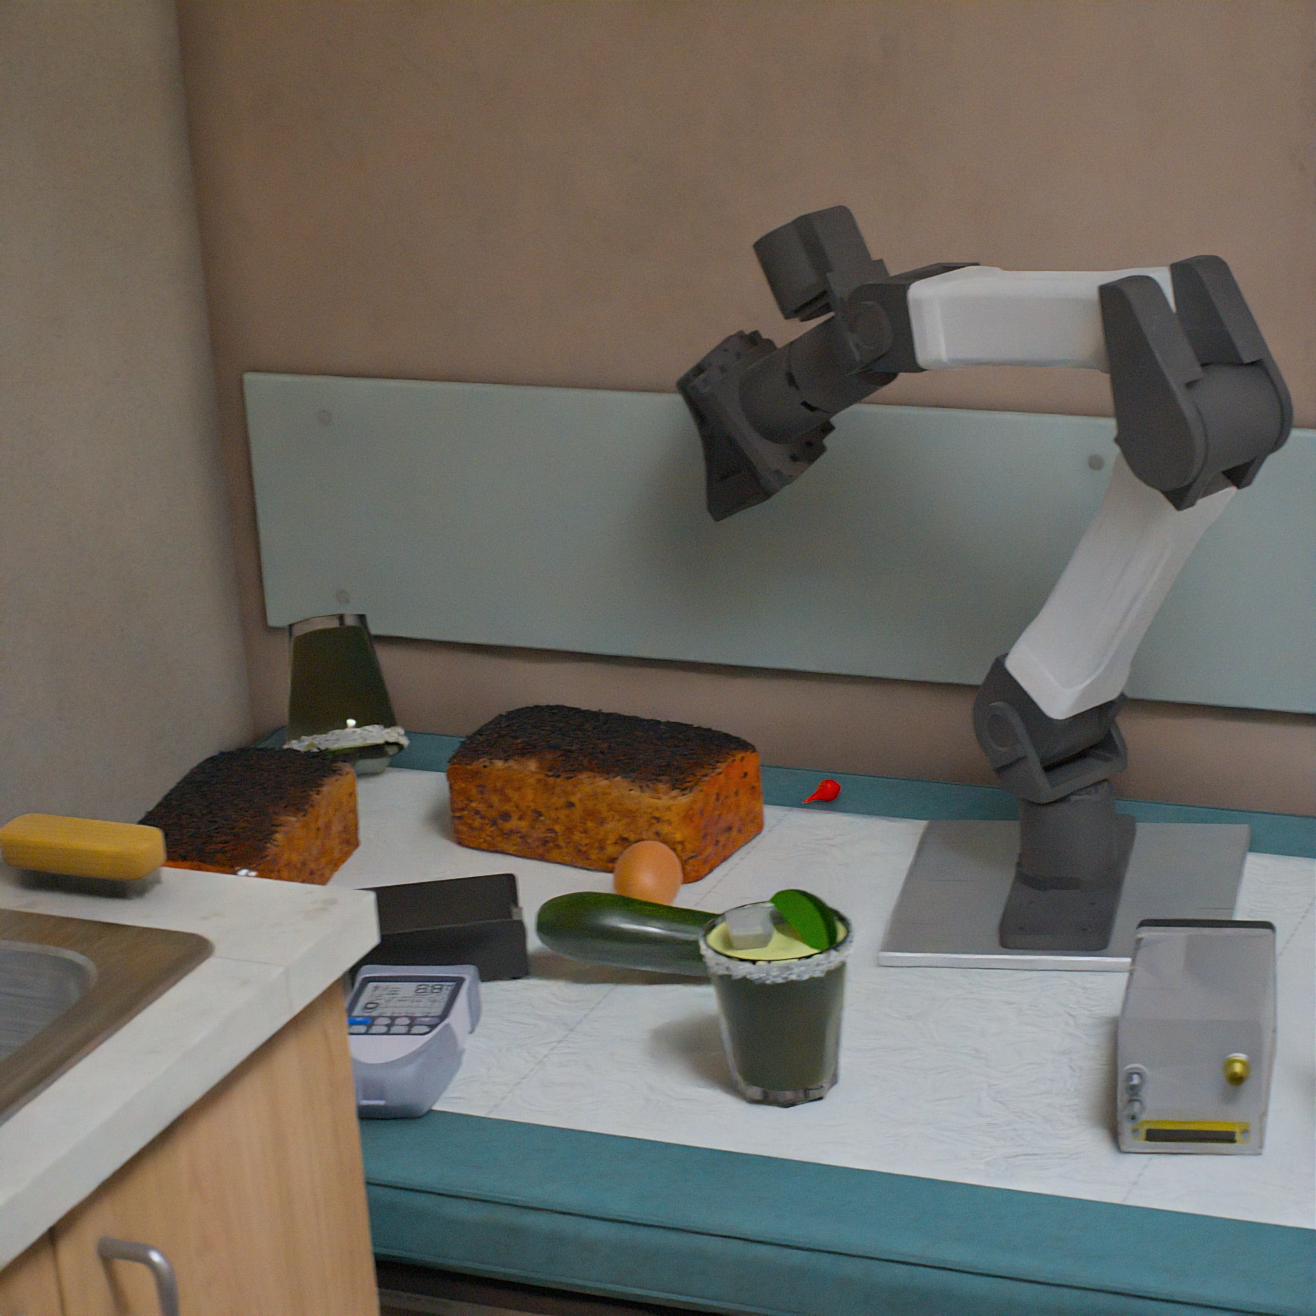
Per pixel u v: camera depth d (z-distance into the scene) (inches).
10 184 100.79
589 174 104.20
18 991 78.00
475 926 92.89
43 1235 69.83
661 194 103.50
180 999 74.75
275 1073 77.66
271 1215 77.93
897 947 92.88
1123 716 103.08
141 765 109.38
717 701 108.18
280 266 109.28
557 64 103.46
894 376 96.41
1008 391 101.25
